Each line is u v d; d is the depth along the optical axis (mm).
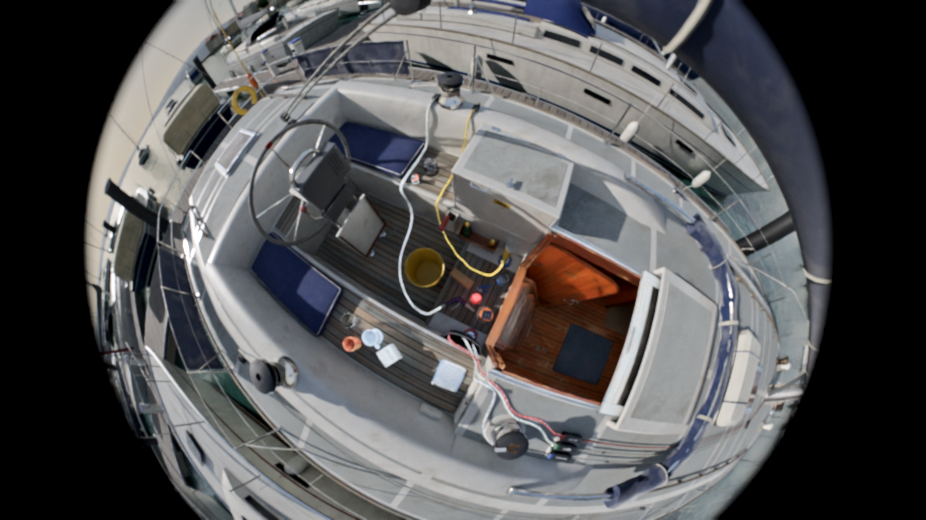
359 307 1255
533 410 890
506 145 1151
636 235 1187
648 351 861
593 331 2851
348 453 1177
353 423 762
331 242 1864
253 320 900
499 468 718
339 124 1672
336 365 1004
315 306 1194
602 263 1159
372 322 1229
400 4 316
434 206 1624
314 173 879
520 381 921
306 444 1162
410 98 1367
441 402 1085
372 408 847
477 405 916
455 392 1105
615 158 2025
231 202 1339
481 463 731
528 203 1041
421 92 1386
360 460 1162
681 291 949
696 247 1187
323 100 1429
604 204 1263
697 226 964
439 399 1091
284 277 1251
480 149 1140
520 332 2346
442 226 1434
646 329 982
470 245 1763
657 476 465
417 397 1102
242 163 1484
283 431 1177
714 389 594
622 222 1218
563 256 1499
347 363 1092
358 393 897
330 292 1226
